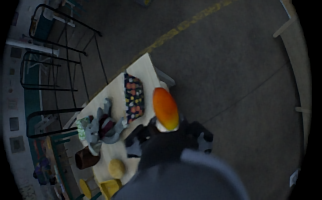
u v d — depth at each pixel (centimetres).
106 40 175.9
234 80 110.2
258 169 93.4
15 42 114.7
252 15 95.7
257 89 98.7
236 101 109.5
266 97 93.5
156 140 11.4
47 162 130.0
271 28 85.1
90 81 189.4
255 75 99.5
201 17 122.3
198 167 6.7
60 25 271.0
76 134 194.9
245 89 105.1
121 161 67.2
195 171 5.6
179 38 133.1
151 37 146.2
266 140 91.7
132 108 52.5
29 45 158.8
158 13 142.6
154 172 5.9
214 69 118.9
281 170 76.1
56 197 249.7
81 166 61.9
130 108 51.8
